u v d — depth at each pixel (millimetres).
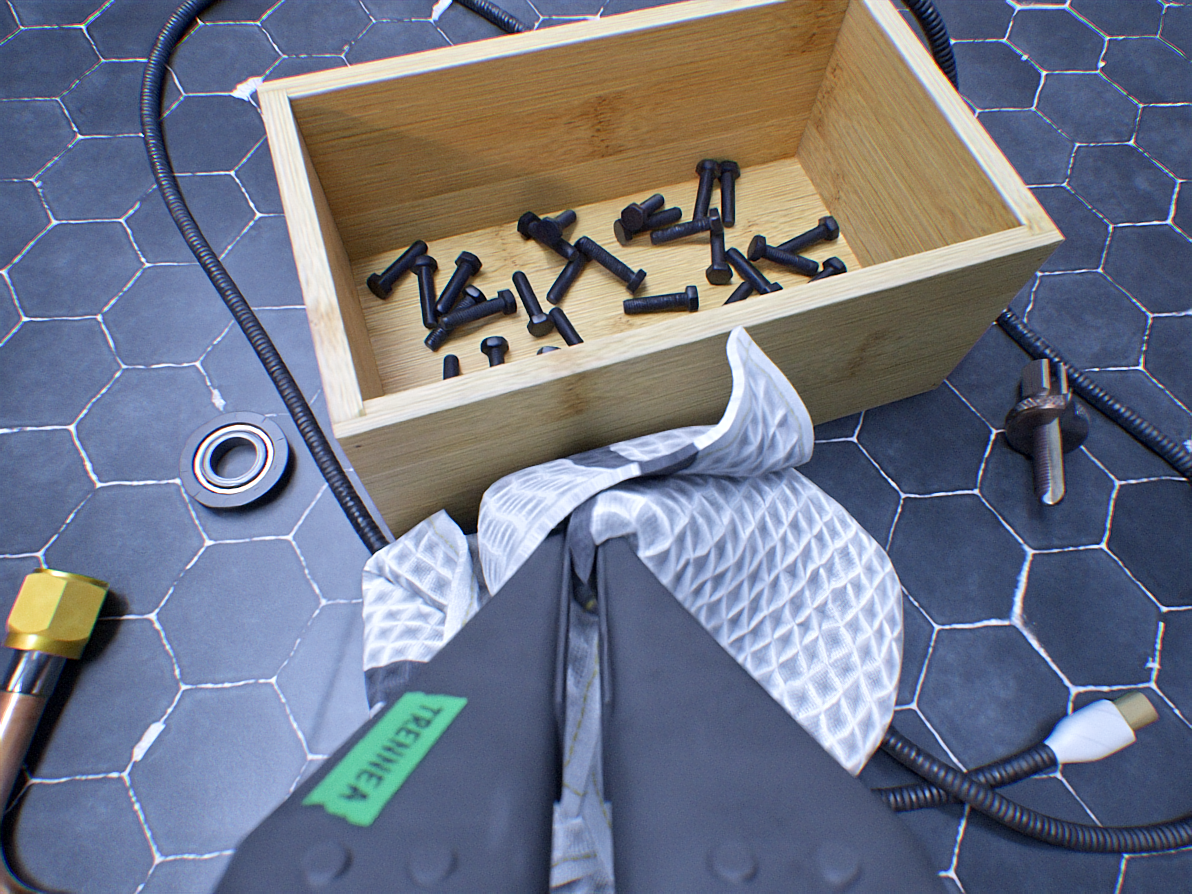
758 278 315
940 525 291
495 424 219
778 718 101
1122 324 334
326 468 283
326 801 84
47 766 244
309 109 254
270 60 380
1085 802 252
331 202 290
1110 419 313
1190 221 360
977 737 259
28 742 239
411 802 84
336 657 262
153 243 331
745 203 341
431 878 74
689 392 242
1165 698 267
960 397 315
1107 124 385
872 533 288
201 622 265
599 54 272
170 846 236
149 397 300
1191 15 424
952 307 251
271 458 285
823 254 331
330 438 296
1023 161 372
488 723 98
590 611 158
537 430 231
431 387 205
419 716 99
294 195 231
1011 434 297
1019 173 369
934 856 244
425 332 306
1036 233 236
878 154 296
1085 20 418
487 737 96
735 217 337
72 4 392
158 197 342
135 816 239
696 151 330
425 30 394
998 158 249
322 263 220
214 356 309
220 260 329
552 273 321
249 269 327
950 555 286
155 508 281
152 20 389
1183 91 398
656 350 213
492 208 320
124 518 279
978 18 415
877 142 295
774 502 220
